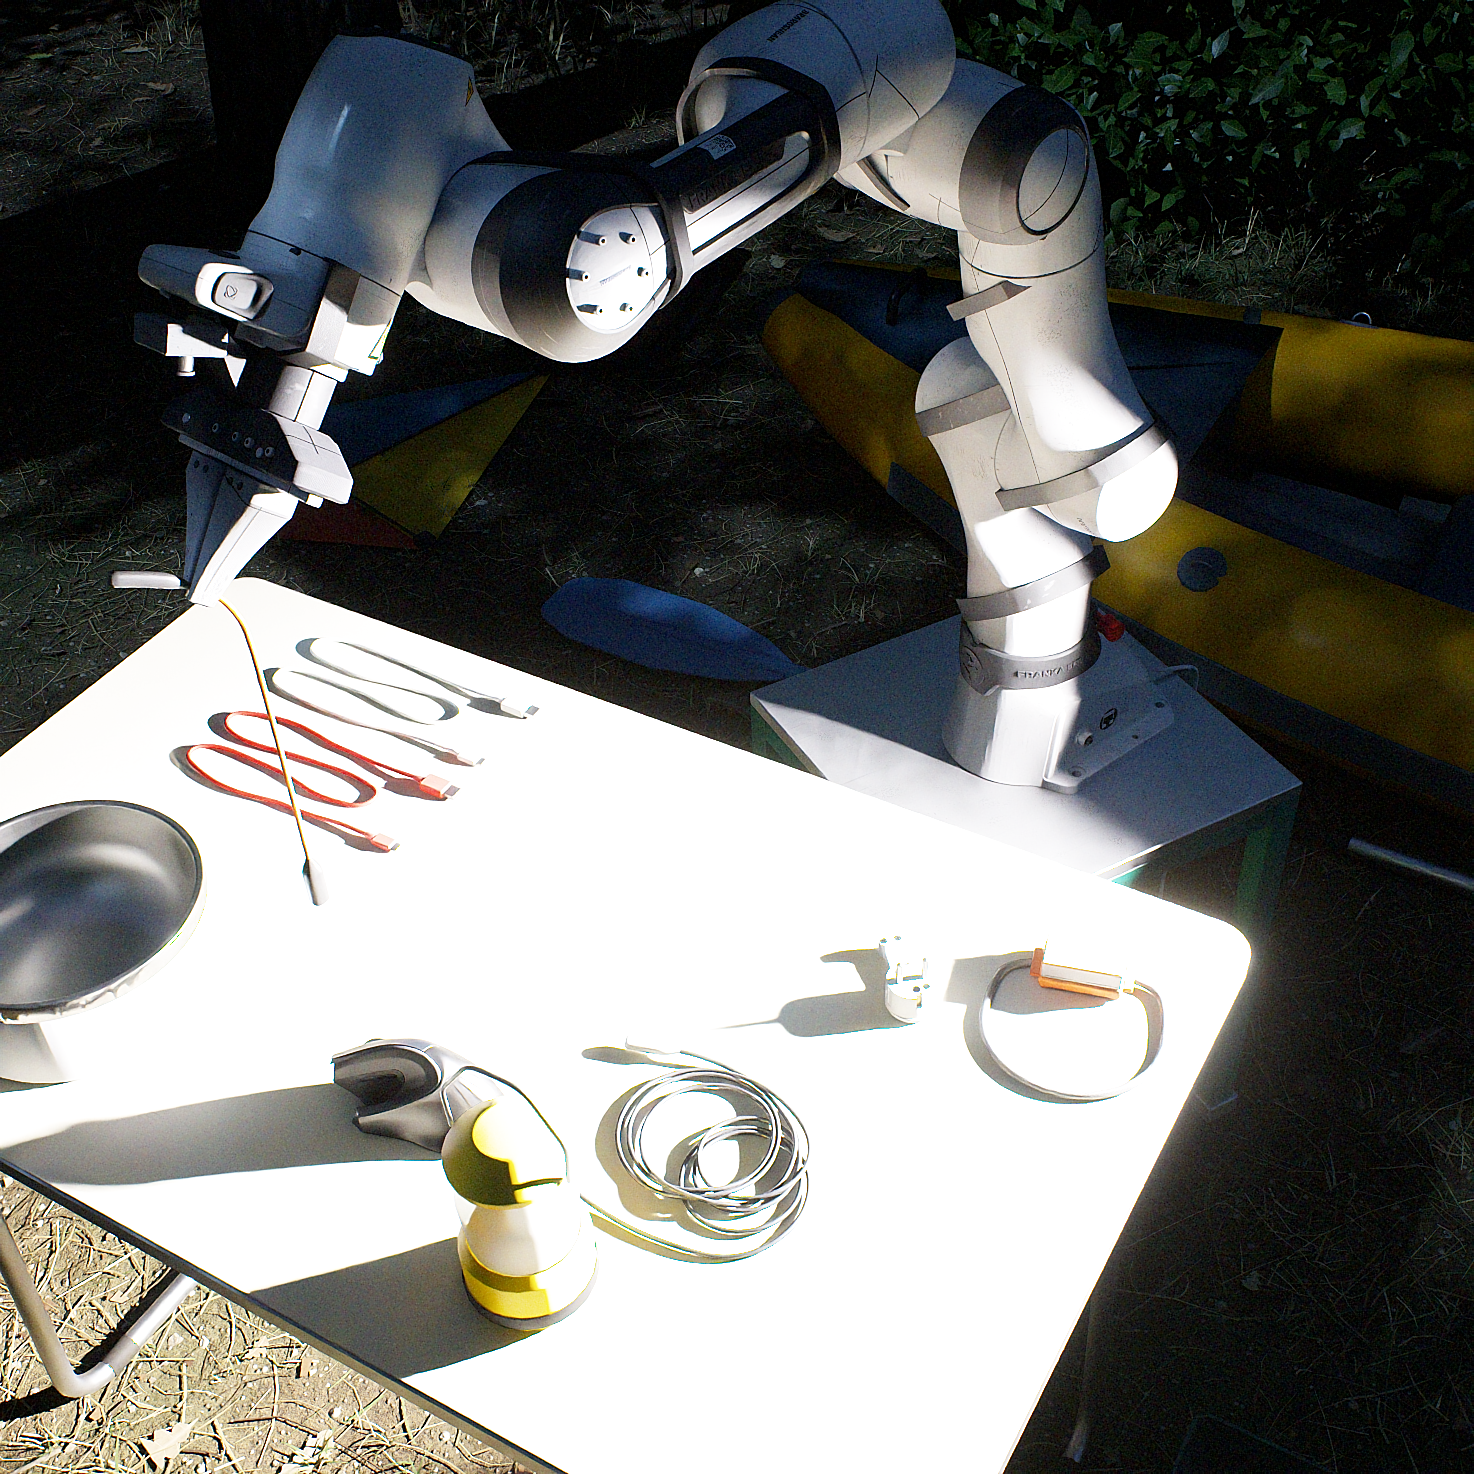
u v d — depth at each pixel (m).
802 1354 1.137
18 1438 1.873
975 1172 1.232
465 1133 1.089
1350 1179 2.048
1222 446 2.980
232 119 3.786
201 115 4.382
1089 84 3.482
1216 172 3.564
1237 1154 2.078
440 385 3.404
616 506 3.089
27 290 3.745
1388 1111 2.115
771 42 1.122
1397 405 2.833
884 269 2.996
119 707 1.629
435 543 3.009
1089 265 1.398
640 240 0.996
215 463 1.022
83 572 3.003
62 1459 1.855
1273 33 3.354
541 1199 1.076
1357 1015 2.221
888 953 1.368
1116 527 1.489
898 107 1.180
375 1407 1.885
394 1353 1.147
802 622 2.835
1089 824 1.687
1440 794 2.341
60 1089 1.312
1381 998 2.232
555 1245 1.115
